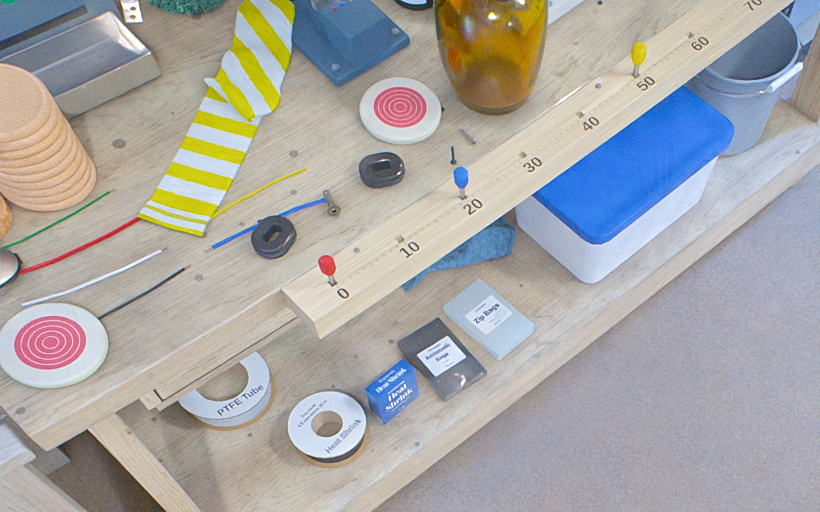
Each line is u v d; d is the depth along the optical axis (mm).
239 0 1185
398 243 1043
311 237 1041
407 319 1846
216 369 1142
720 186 2021
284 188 1068
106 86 1087
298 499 1665
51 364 944
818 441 1985
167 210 1043
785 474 1947
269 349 1802
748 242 2214
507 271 1907
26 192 1009
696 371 2054
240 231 1035
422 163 1093
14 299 987
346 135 1106
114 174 1063
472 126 1121
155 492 1303
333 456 1655
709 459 1957
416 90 1127
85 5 1099
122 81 1095
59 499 1199
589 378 2037
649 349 2075
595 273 1863
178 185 1059
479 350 1820
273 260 1025
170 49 1146
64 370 942
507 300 1875
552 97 1145
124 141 1084
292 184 1071
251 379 1718
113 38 1136
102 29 1123
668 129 1842
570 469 1936
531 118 1129
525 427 1977
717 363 2064
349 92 1134
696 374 2050
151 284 1003
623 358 2063
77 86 1067
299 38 1149
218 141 1089
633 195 1774
